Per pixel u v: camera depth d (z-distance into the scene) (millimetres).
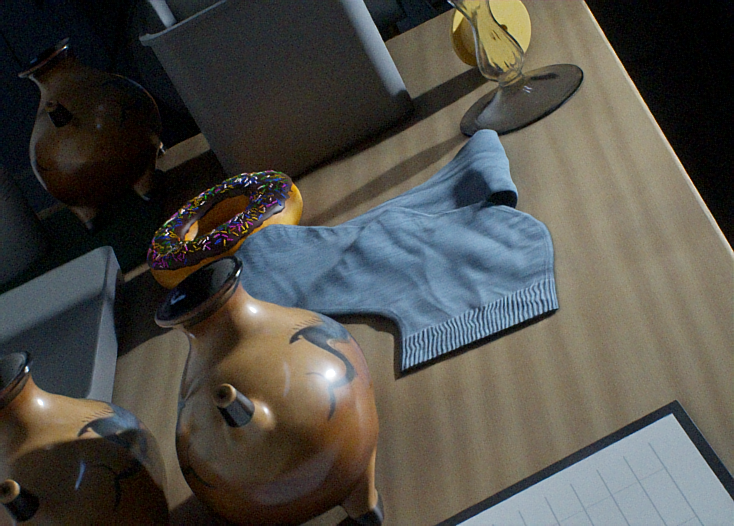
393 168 1203
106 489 848
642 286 924
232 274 852
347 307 1052
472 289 1001
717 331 857
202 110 1240
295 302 1088
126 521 848
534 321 945
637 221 985
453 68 1306
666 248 946
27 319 1253
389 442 910
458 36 1258
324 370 838
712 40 2884
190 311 845
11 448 873
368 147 1254
